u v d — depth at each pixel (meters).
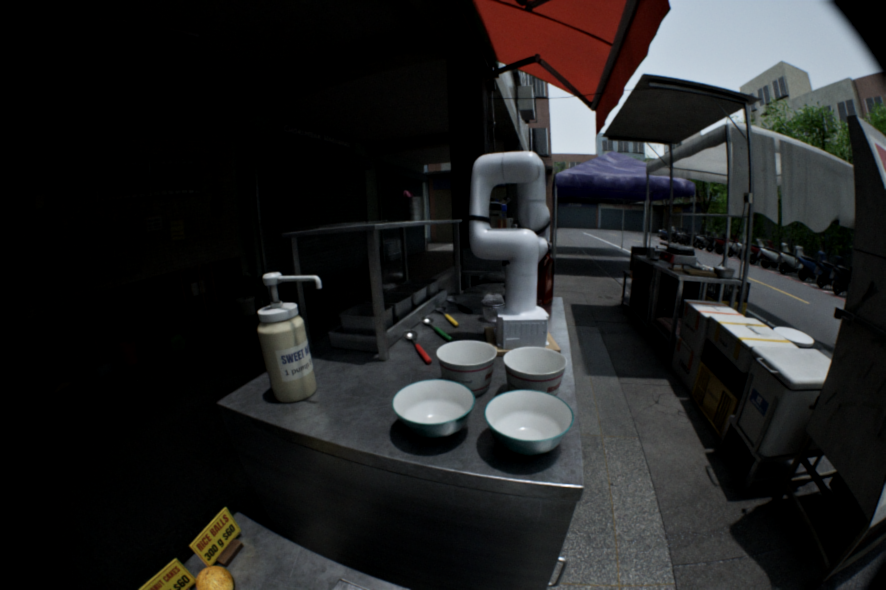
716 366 1.554
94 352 2.162
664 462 1.340
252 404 0.552
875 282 0.439
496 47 2.379
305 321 0.797
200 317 3.518
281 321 0.528
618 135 3.417
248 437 0.543
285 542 0.447
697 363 1.832
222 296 4.073
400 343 0.853
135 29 0.997
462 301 1.253
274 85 3.139
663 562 0.825
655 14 0.777
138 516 0.891
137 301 2.740
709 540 0.844
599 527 1.056
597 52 1.645
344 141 6.447
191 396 2.036
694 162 4.321
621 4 1.012
